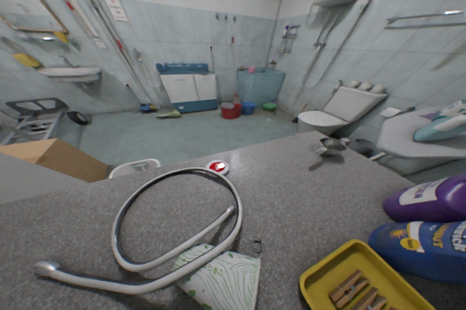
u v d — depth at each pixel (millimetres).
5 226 231
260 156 406
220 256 175
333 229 248
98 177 1084
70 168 883
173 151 1470
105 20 1391
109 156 1368
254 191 307
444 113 610
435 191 220
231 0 1637
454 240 147
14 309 162
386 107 1266
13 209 255
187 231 236
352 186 328
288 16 1802
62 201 271
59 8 1256
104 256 204
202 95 2113
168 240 224
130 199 270
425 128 512
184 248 178
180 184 314
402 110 1182
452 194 202
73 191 289
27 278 183
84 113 2056
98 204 269
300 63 1888
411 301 173
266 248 220
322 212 273
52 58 1489
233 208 257
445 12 832
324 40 1495
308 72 1830
